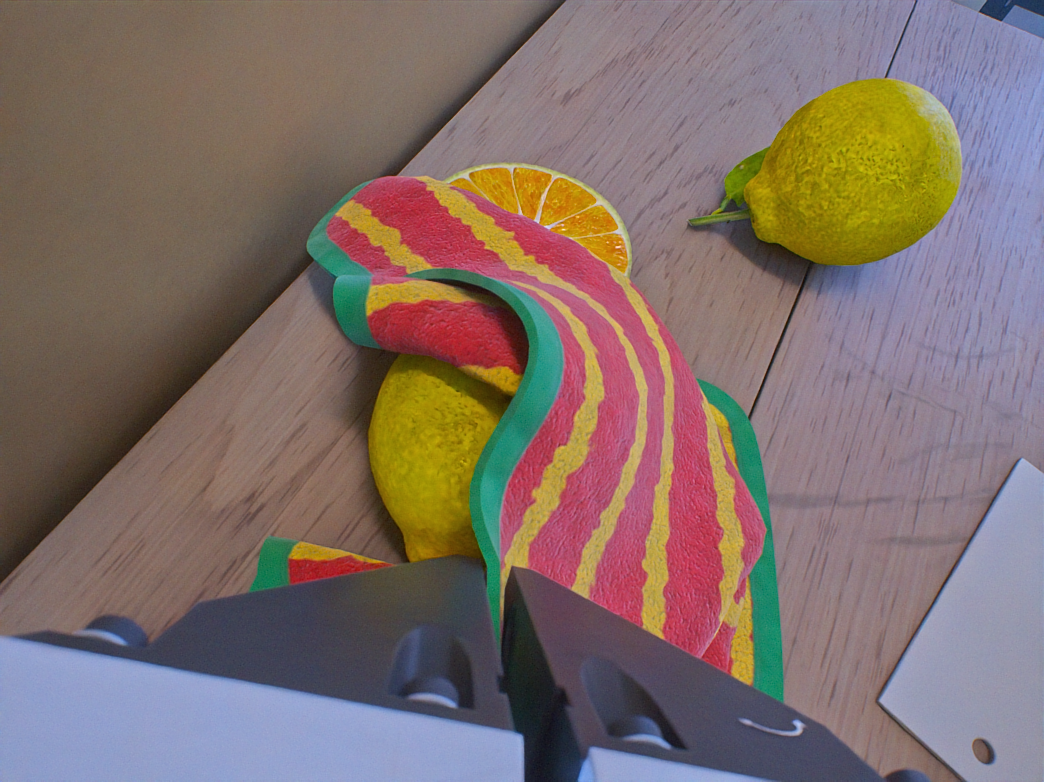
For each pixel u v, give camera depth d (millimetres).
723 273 250
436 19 235
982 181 299
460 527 145
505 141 270
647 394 158
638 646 88
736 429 214
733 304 244
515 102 283
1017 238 283
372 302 145
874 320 249
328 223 213
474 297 144
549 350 123
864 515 208
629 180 268
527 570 117
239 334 220
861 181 212
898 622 193
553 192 221
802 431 221
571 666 75
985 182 299
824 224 224
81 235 145
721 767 58
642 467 155
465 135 269
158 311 179
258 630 65
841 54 334
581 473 134
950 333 251
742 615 185
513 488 124
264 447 193
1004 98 334
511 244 195
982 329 254
